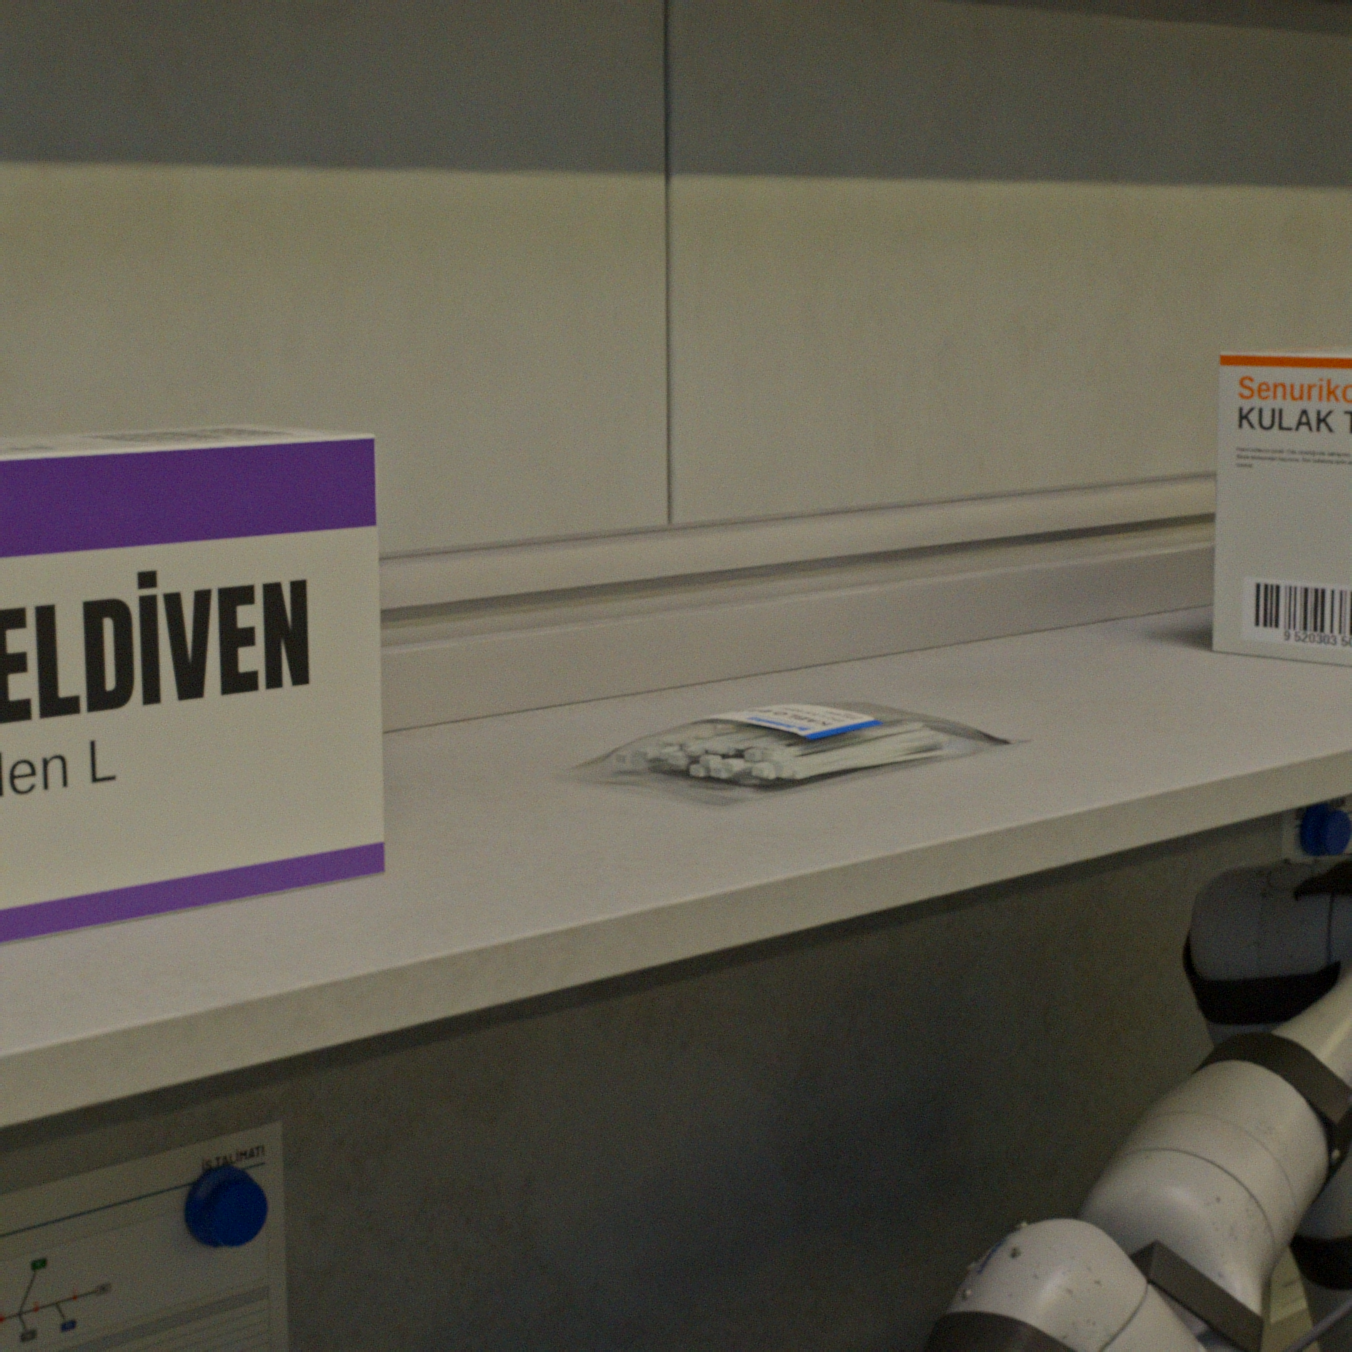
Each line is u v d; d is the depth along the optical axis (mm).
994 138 1548
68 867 722
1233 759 959
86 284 1161
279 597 756
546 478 1347
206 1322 1027
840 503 1493
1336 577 1167
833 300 1473
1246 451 1189
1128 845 897
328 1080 1055
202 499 736
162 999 660
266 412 1230
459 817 870
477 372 1311
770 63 1422
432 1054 1089
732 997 1203
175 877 744
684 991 1182
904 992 1282
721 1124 1207
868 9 1468
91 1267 990
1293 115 1743
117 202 1167
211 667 744
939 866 833
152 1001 658
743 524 1177
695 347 1407
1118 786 912
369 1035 689
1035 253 1583
